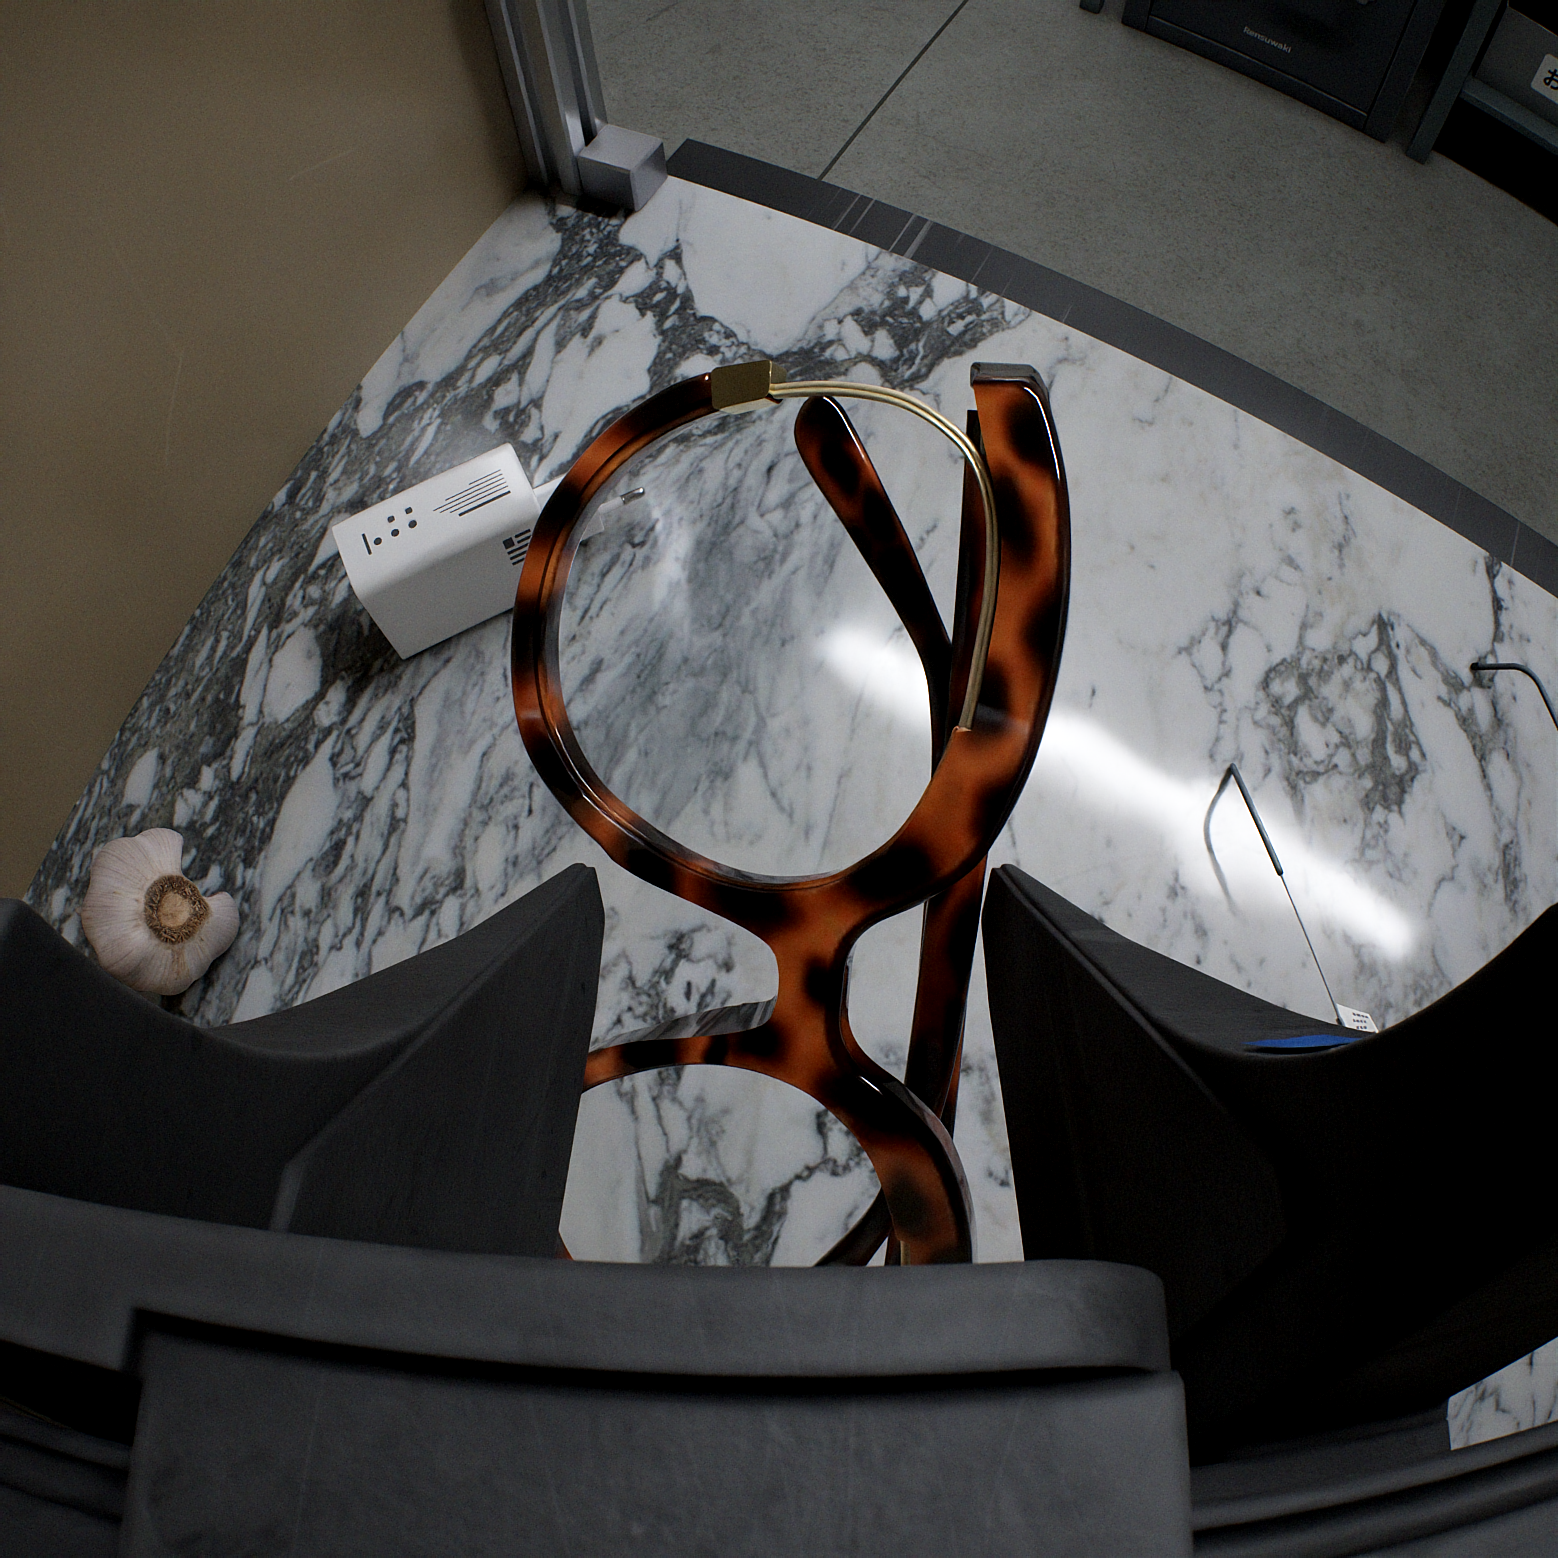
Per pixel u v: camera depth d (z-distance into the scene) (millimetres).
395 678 436
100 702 419
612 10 1551
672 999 397
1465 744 407
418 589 396
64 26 241
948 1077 155
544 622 145
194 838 422
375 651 440
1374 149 1422
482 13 403
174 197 324
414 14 370
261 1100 61
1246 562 433
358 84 369
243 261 372
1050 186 1395
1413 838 398
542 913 125
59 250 292
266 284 390
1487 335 1313
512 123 468
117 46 263
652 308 480
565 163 482
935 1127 139
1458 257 1356
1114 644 426
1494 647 418
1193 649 424
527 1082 116
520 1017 113
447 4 382
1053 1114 115
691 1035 145
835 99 1459
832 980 137
